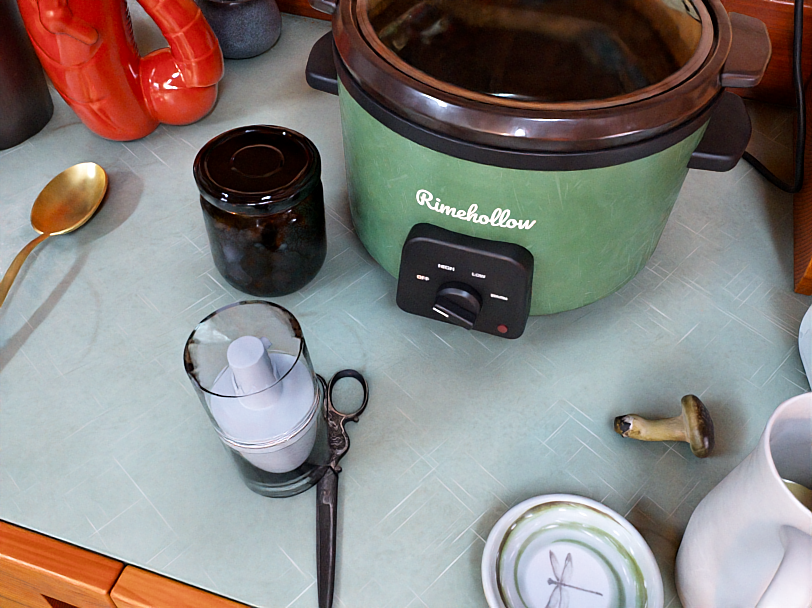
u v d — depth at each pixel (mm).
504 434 503
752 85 454
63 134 704
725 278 600
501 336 526
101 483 475
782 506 330
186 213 638
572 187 447
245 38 764
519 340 555
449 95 427
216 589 433
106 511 463
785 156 702
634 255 528
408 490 475
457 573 441
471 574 441
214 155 530
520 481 481
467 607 429
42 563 441
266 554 447
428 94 428
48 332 552
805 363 538
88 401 514
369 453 492
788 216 649
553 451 495
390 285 588
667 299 584
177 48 654
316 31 832
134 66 663
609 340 557
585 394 525
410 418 510
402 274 512
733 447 500
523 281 482
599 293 538
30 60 674
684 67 452
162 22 636
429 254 491
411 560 446
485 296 502
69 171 643
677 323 569
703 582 394
